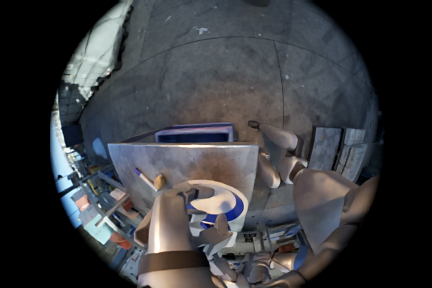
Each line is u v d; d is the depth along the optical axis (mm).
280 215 1412
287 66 773
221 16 648
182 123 1124
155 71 969
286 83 843
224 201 249
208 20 687
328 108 790
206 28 738
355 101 572
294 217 1427
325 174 152
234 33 735
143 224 201
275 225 1540
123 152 295
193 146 242
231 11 598
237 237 1428
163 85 1018
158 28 736
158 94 1057
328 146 856
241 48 798
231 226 331
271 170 474
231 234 80
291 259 97
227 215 230
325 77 671
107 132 1417
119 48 725
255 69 859
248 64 852
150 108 1120
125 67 963
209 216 241
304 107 877
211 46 826
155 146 258
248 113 1008
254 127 1016
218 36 771
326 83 694
